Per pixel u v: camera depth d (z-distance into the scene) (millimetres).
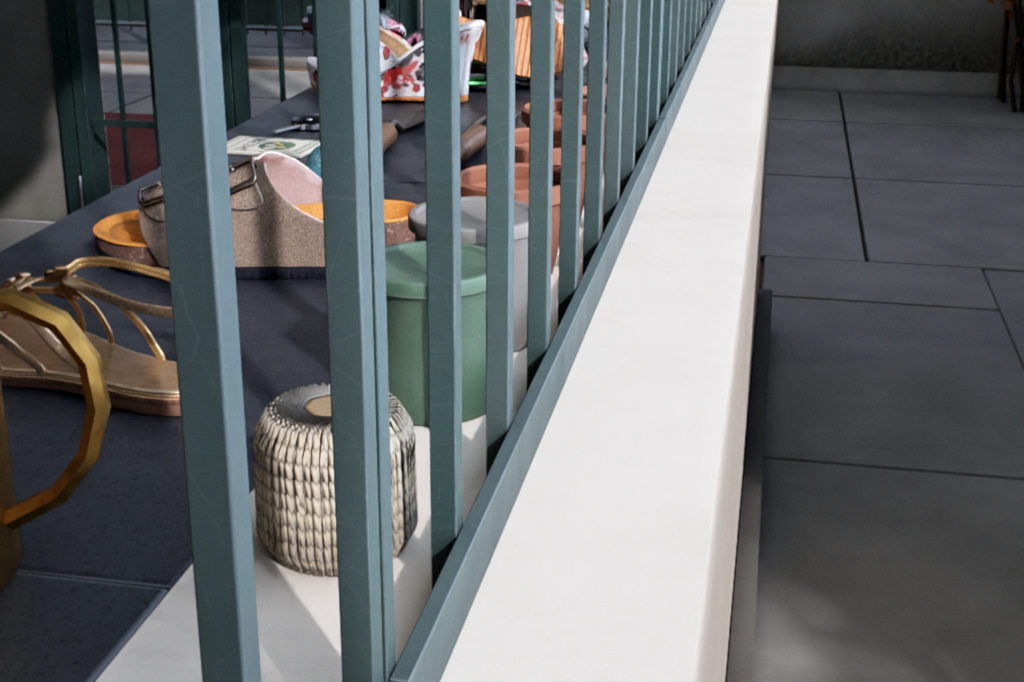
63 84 3822
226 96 3743
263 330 936
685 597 613
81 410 806
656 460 746
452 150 543
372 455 457
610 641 580
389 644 497
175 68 302
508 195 666
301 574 631
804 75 7663
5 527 612
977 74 7490
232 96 3741
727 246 1130
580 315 890
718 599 1041
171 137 307
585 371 868
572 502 699
